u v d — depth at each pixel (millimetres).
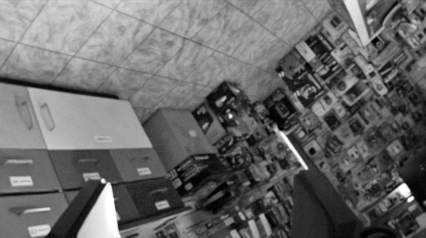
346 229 75
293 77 3295
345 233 75
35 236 1042
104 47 1804
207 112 3046
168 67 2306
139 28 1839
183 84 2612
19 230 1012
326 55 3129
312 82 3191
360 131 4283
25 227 1040
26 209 1100
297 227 106
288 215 3319
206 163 2593
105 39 1760
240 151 4079
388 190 3998
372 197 4128
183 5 1886
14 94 1465
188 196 2647
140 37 1903
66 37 1596
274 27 2682
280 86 3952
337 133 4595
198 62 2470
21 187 1154
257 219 2795
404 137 4018
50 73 1724
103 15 1621
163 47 2096
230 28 2339
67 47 1651
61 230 78
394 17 1824
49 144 1430
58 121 1578
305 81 3229
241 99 2952
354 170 4354
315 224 87
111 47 1836
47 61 1645
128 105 2150
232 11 2189
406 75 4226
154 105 2630
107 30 1717
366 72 3039
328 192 92
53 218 1164
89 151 1598
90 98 1903
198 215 2594
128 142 1883
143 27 1851
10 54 1469
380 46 3019
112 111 1977
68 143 1527
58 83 1821
